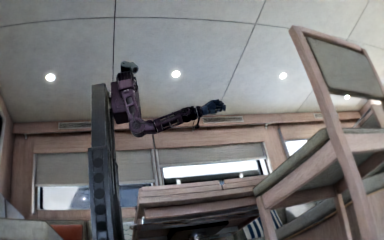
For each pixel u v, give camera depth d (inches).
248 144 132.17
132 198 197.88
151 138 123.11
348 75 32.87
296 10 87.43
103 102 67.91
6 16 70.34
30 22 75.07
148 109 121.35
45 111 110.72
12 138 110.24
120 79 66.93
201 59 101.79
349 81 32.34
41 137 113.90
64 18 77.25
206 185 43.68
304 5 85.71
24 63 87.68
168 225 49.89
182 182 216.61
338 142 26.99
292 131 138.34
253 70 110.83
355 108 151.32
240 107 130.94
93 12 77.91
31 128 113.15
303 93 129.45
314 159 30.52
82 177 110.43
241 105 129.72
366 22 93.17
